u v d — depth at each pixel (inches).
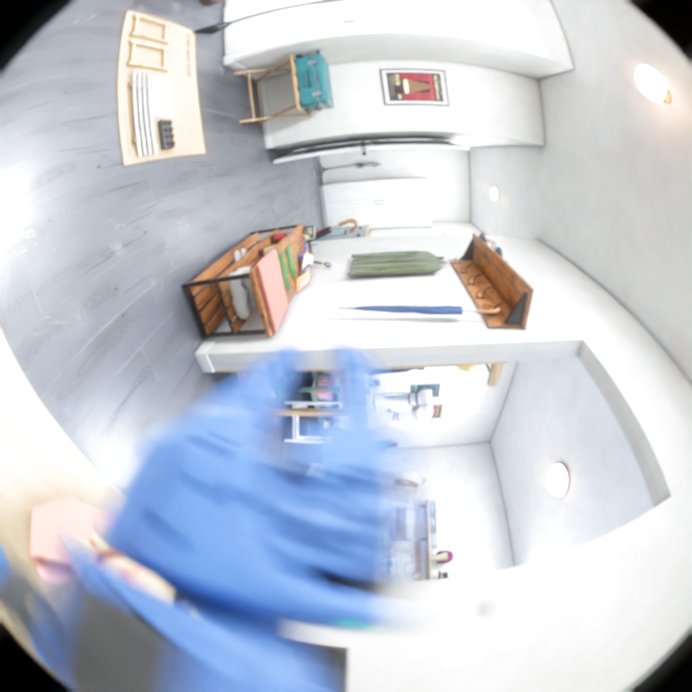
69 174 20.71
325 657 10.28
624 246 51.86
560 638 10.61
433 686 10.79
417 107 79.54
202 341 62.04
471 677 10.65
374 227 198.73
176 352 52.41
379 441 2.08
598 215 60.88
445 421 174.29
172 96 36.93
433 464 178.88
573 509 74.00
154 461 2.13
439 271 80.62
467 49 50.28
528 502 113.93
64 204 21.73
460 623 16.60
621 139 36.09
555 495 89.95
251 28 42.89
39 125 10.11
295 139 90.76
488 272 71.38
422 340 54.15
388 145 94.29
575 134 56.61
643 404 31.07
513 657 11.15
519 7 25.33
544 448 107.00
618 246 54.71
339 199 188.63
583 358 48.17
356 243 111.40
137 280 40.76
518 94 67.25
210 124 54.86
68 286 25.65
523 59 45.87
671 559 8.86
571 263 82.94
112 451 32.55
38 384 20.21
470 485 160.93
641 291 47.74
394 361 55.52
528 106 69.48
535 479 111.23
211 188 61.66
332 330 60.33
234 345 59.97
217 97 54.07
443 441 186.77
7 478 2.97
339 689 8.51
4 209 10.69
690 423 22.86
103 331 33.29
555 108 60.10
